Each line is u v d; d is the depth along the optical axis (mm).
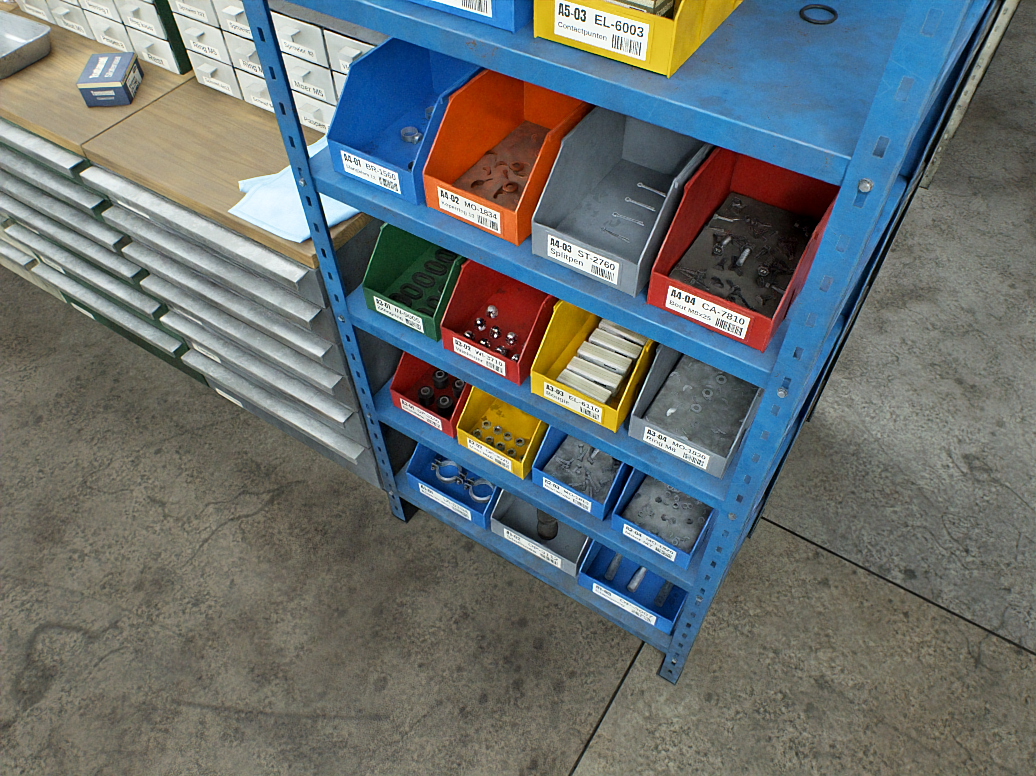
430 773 1529
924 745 1549
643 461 1124
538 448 1427
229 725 1589
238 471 1969
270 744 1565
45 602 1758
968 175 2682
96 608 1748
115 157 1416
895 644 1676
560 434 1441
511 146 1107
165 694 1629
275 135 1453
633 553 1338
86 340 2254
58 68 1611
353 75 1045
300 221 1280
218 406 2099
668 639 1547
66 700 1624
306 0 865
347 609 1739
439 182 997
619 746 1555
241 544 1842
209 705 1614
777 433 915
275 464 1981
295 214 1295
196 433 2044
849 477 1937
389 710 1603
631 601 1535
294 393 1616
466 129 1041
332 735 1575
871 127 610
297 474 1962
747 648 1674
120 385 2148
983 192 2624
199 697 1624
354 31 1250
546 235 944
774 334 896
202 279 1534
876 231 1005
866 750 1545
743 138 683
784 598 1743
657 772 1525
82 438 2039
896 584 1763
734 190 1031
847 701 1604
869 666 1647
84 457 2001
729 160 969
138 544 1846
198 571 1801
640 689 1624
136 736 1578
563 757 1544
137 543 1847
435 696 1620
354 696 1622
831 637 1687
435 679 1641
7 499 1927
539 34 764
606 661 1661
